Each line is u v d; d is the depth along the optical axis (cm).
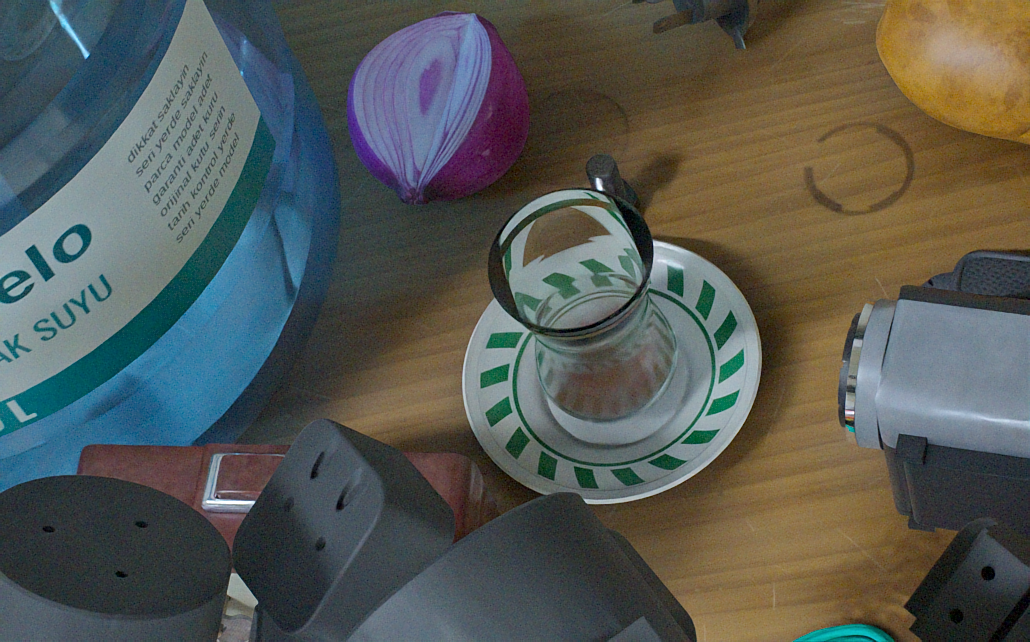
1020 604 61.1
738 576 100.7
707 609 100.3
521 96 107.6
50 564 65.6
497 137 106.5
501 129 106.5
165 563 66.7
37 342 93.5
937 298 95.2
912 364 94.0
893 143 108.2
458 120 106.7
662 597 61.3
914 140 108.0
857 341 95.0
